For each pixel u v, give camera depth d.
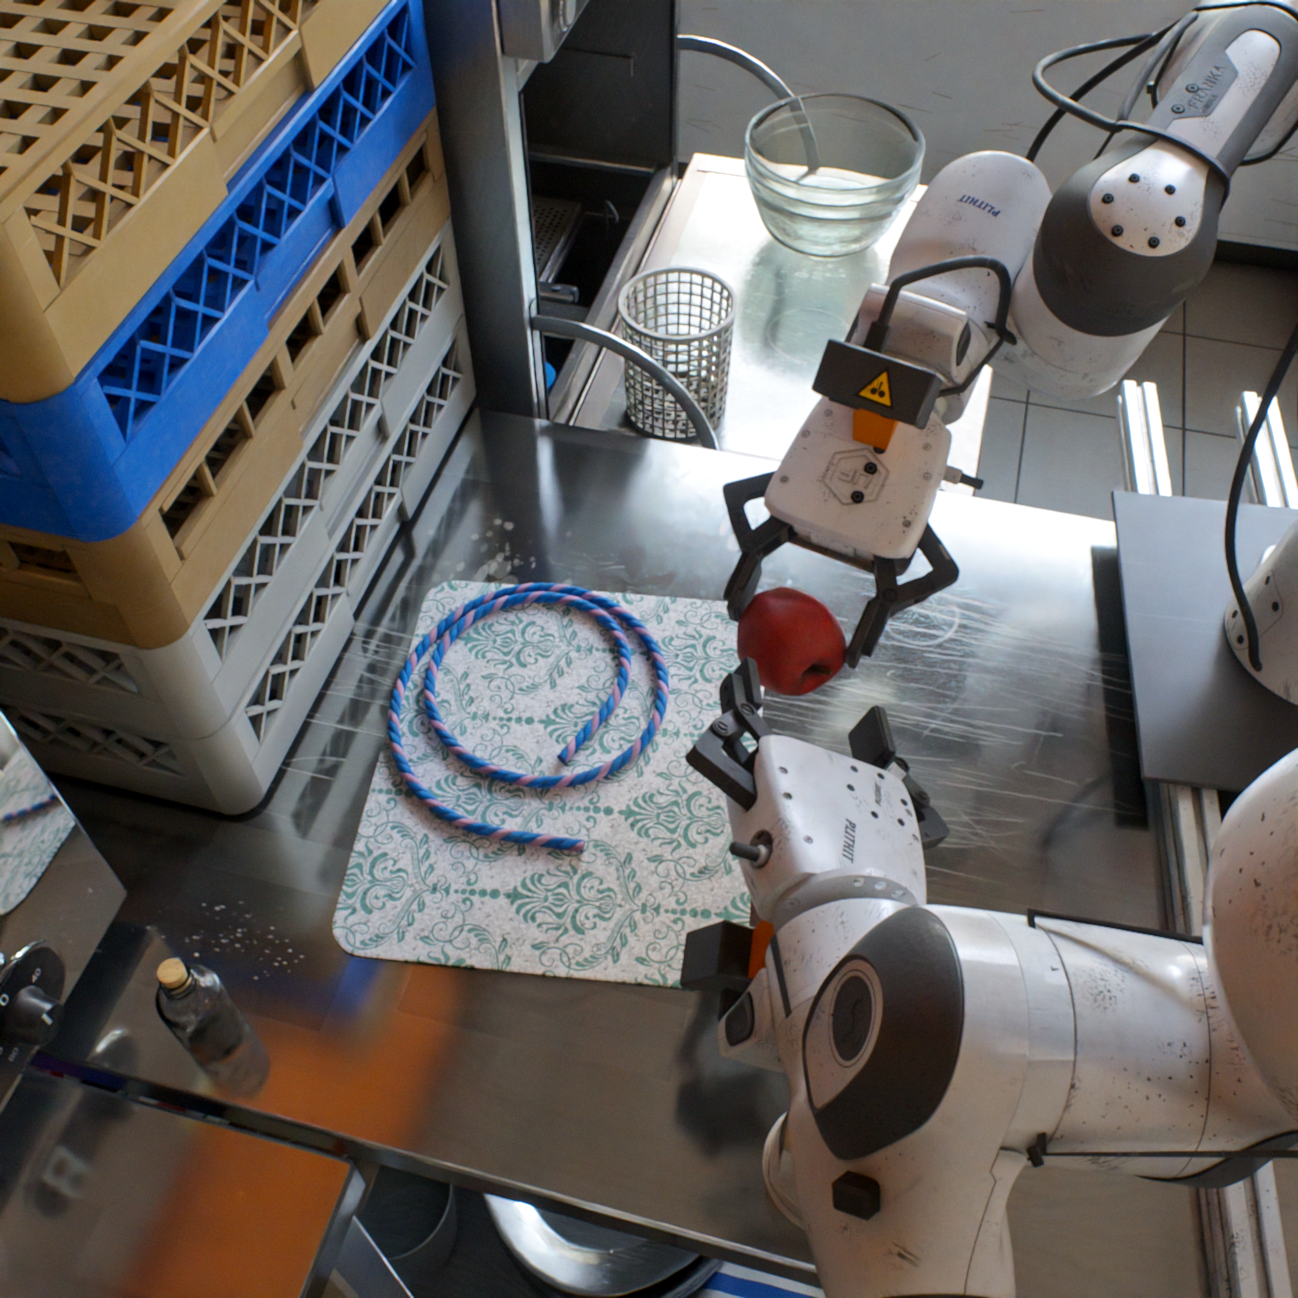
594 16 1.486
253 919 0.873
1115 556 1.083
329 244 0.859
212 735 0.843
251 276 0.765
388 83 0.890
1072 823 0.920
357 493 0.985
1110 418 2.483
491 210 1.069
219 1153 0.776
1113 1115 0.465
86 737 0.953
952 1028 0.454
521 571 1.072
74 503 0.665
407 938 0.861
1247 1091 0.459
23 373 0.601
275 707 0.917
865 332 0.789
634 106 1.560
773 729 0.971
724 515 1.113
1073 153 2.524
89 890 0.805
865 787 0.692
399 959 0.851
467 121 1.010
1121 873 0.895
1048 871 0.896
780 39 2.500
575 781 0.930
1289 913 0.275
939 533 1.099
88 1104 0.794
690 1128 0.785
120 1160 0.773
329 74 0.809
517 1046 0.817
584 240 1.732
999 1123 0.459
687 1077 0.805
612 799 0.929
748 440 1.285
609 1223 0.773
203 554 0.774
